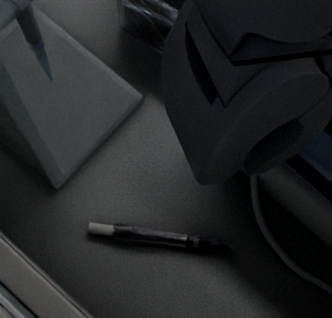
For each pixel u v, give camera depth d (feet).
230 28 1.189
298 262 1.983
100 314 1.951
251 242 2.002
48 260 1.997
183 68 1.392
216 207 2.033
